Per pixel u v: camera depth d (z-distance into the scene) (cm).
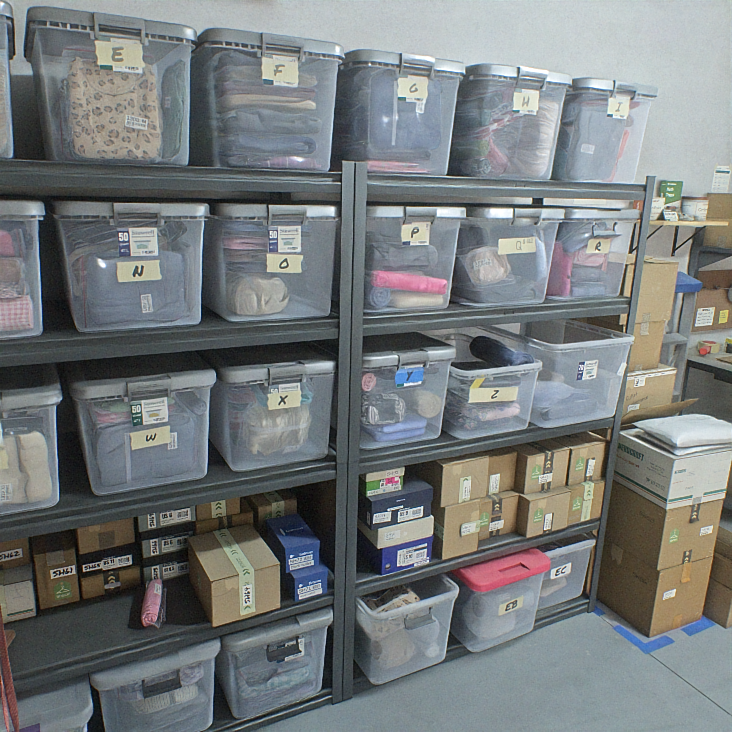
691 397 399.0
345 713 226.4
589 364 239.1
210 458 206.1
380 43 254.1
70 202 155.0
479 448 232.0
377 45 253.8
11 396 158.1
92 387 167.4
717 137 352.5
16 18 199.9
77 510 173.6
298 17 237.7
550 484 258.6
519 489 255.8
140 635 193.0
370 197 268.5
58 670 181.9
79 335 164.8
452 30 266.5
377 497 218.5
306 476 202.0
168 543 217.2
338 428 202.5
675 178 345.8
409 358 208.4
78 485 185.4
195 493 188.0
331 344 220.5
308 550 212.1
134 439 177.8
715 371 360.5
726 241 349.1
